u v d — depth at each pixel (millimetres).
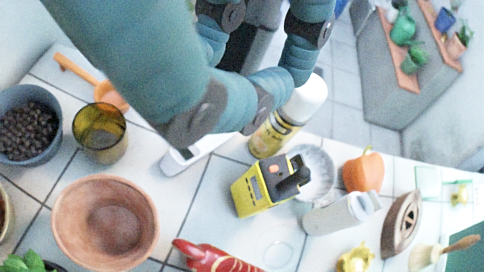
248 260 292
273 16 676
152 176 388
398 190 345
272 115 345
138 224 326
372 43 1532
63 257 277
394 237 250
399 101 1122
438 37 964
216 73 65
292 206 354
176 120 51
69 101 471
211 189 378
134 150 418
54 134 394
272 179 264
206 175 395
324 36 94
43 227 305
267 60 1636
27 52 510
